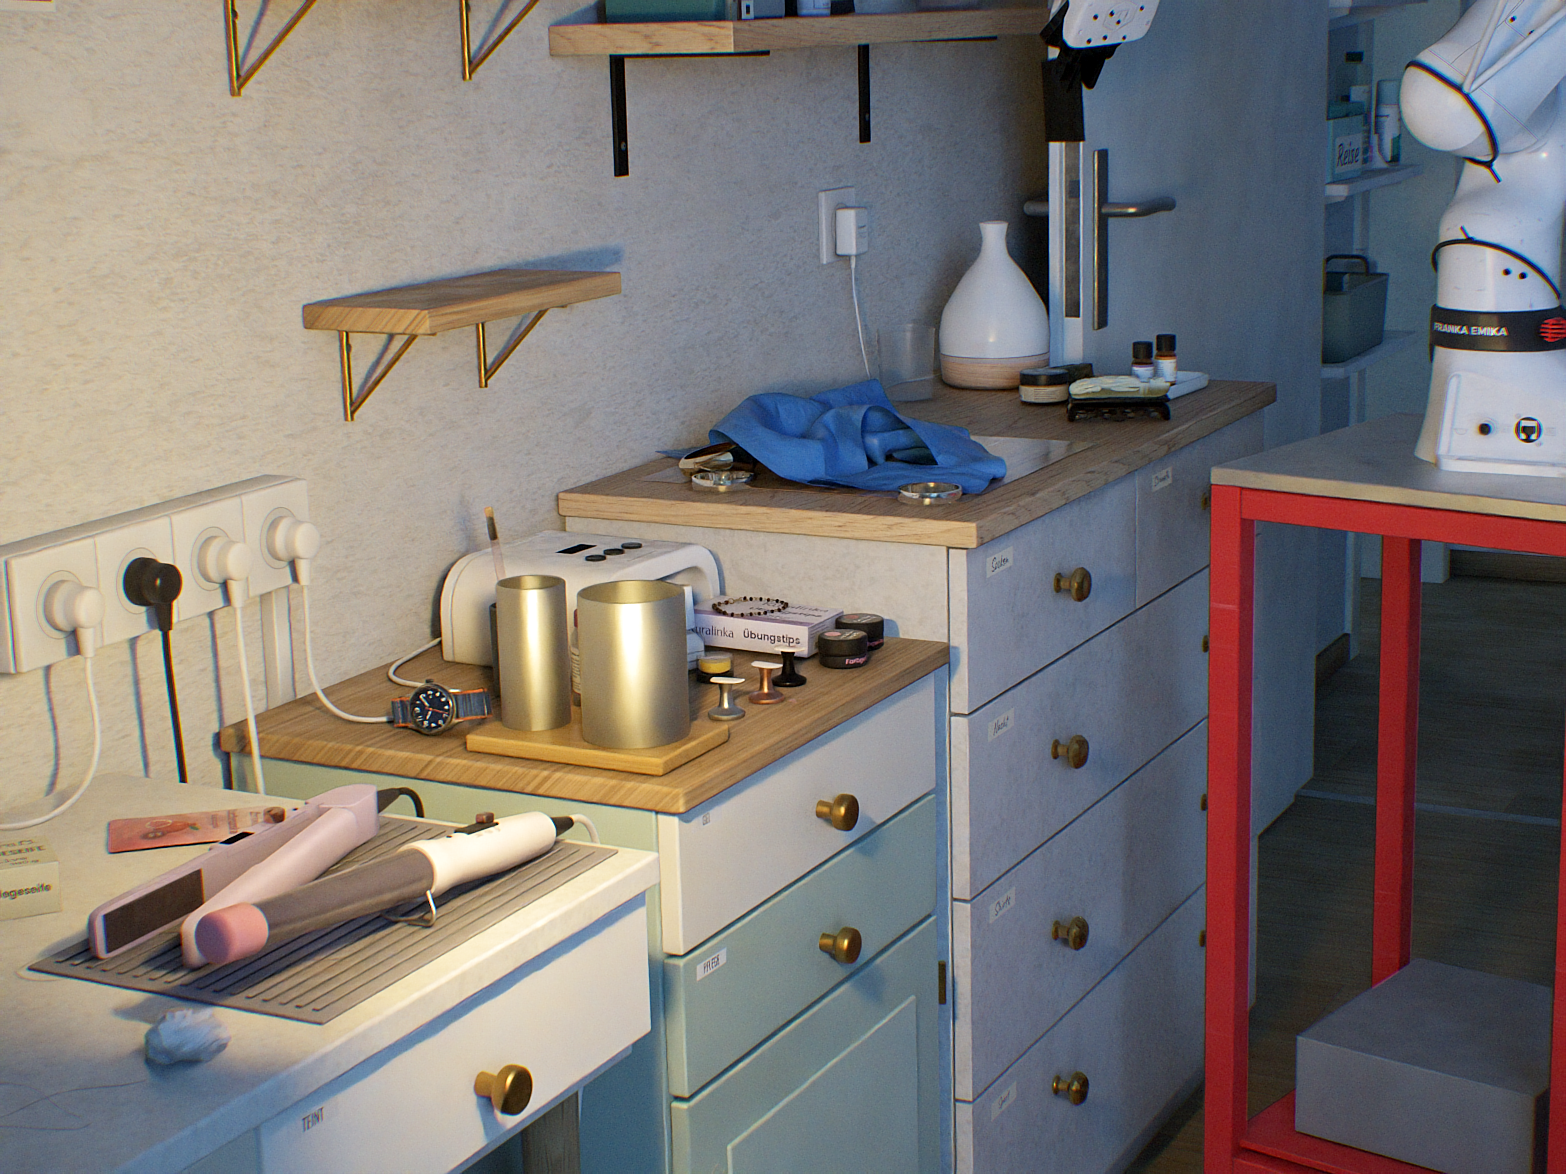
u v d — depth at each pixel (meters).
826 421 2.577
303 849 1.674
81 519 1.959
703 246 2.767
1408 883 2.773
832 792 2.139
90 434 1.961
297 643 2.204
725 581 2.450
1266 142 3.858
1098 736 2.671
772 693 2.118
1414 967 2.699
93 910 1.668
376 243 2.257
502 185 2.422
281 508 2.097
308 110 2.160
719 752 1.981
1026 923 2.533
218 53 2.055
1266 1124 2.572
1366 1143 2.502
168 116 2.009
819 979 2.146
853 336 3.106
